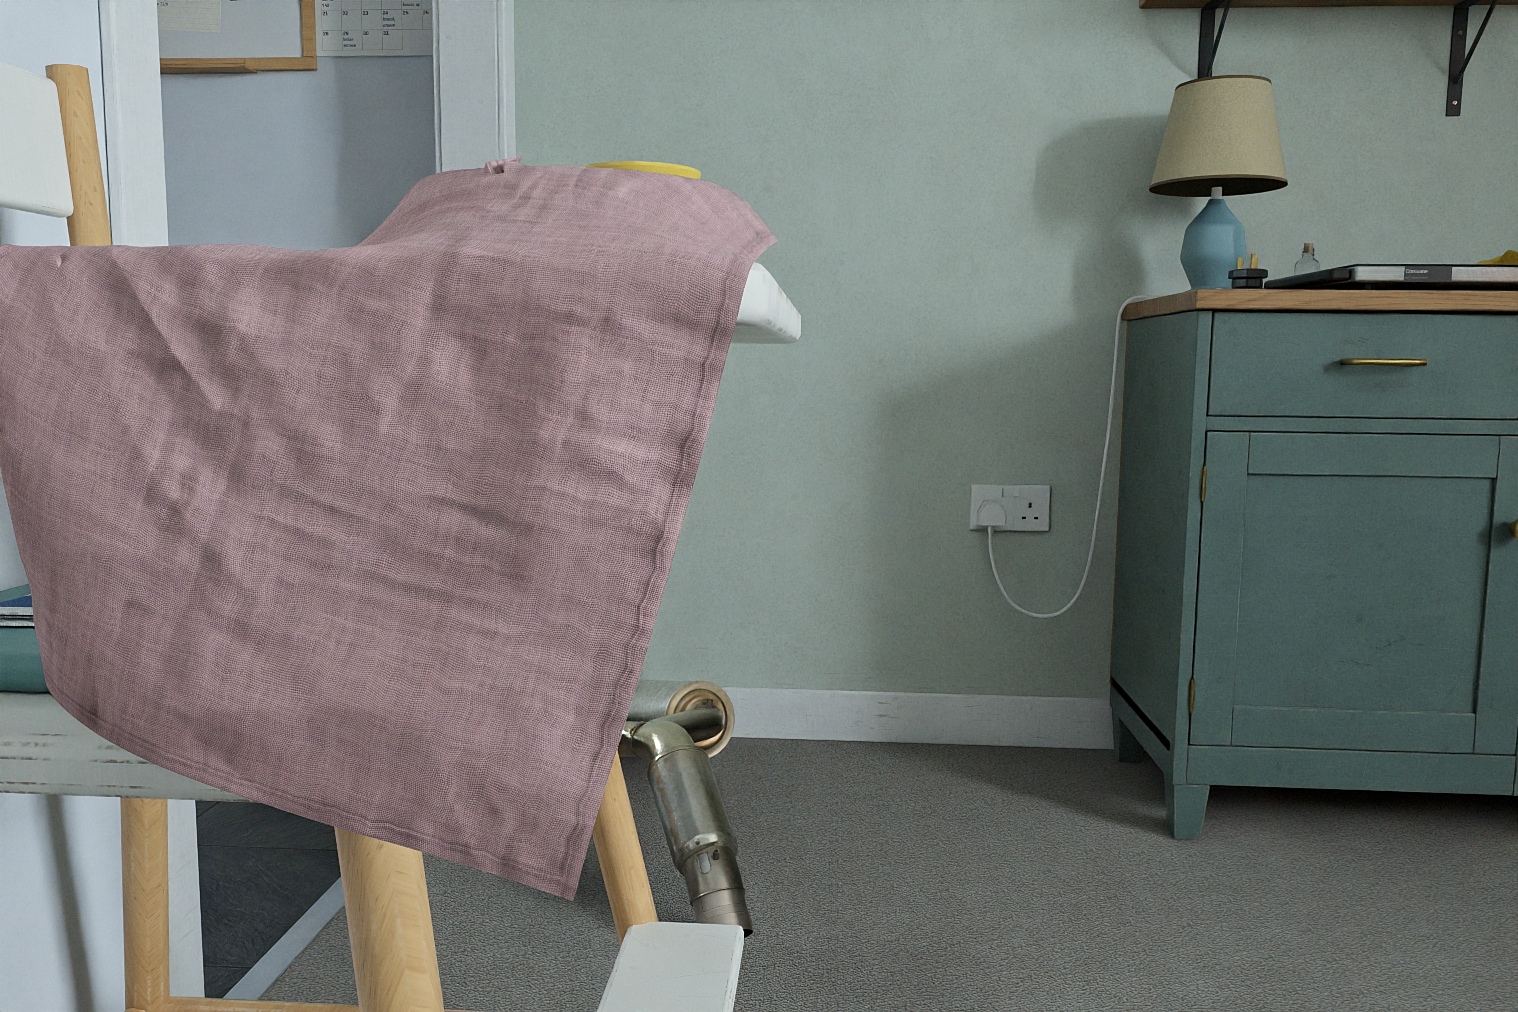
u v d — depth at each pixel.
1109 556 2.154
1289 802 1.926
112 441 0.404
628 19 2.102
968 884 1.609
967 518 2.164
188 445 0.404
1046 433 2.136
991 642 2.188
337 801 0.414
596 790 0.405
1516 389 1.648
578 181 0.450
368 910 0.455
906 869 1.655
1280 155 1.856
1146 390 1.937
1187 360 1.713
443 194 0.460
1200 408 1.682
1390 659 1.712
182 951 1.063
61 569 0.411
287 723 0.410
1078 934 1.470
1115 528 2.147
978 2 2.056
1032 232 2.095
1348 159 2.043
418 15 2.220
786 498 2.184
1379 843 1.763
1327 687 1.724
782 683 2.226
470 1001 1.302
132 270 0.404
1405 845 1.757
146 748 0.419
